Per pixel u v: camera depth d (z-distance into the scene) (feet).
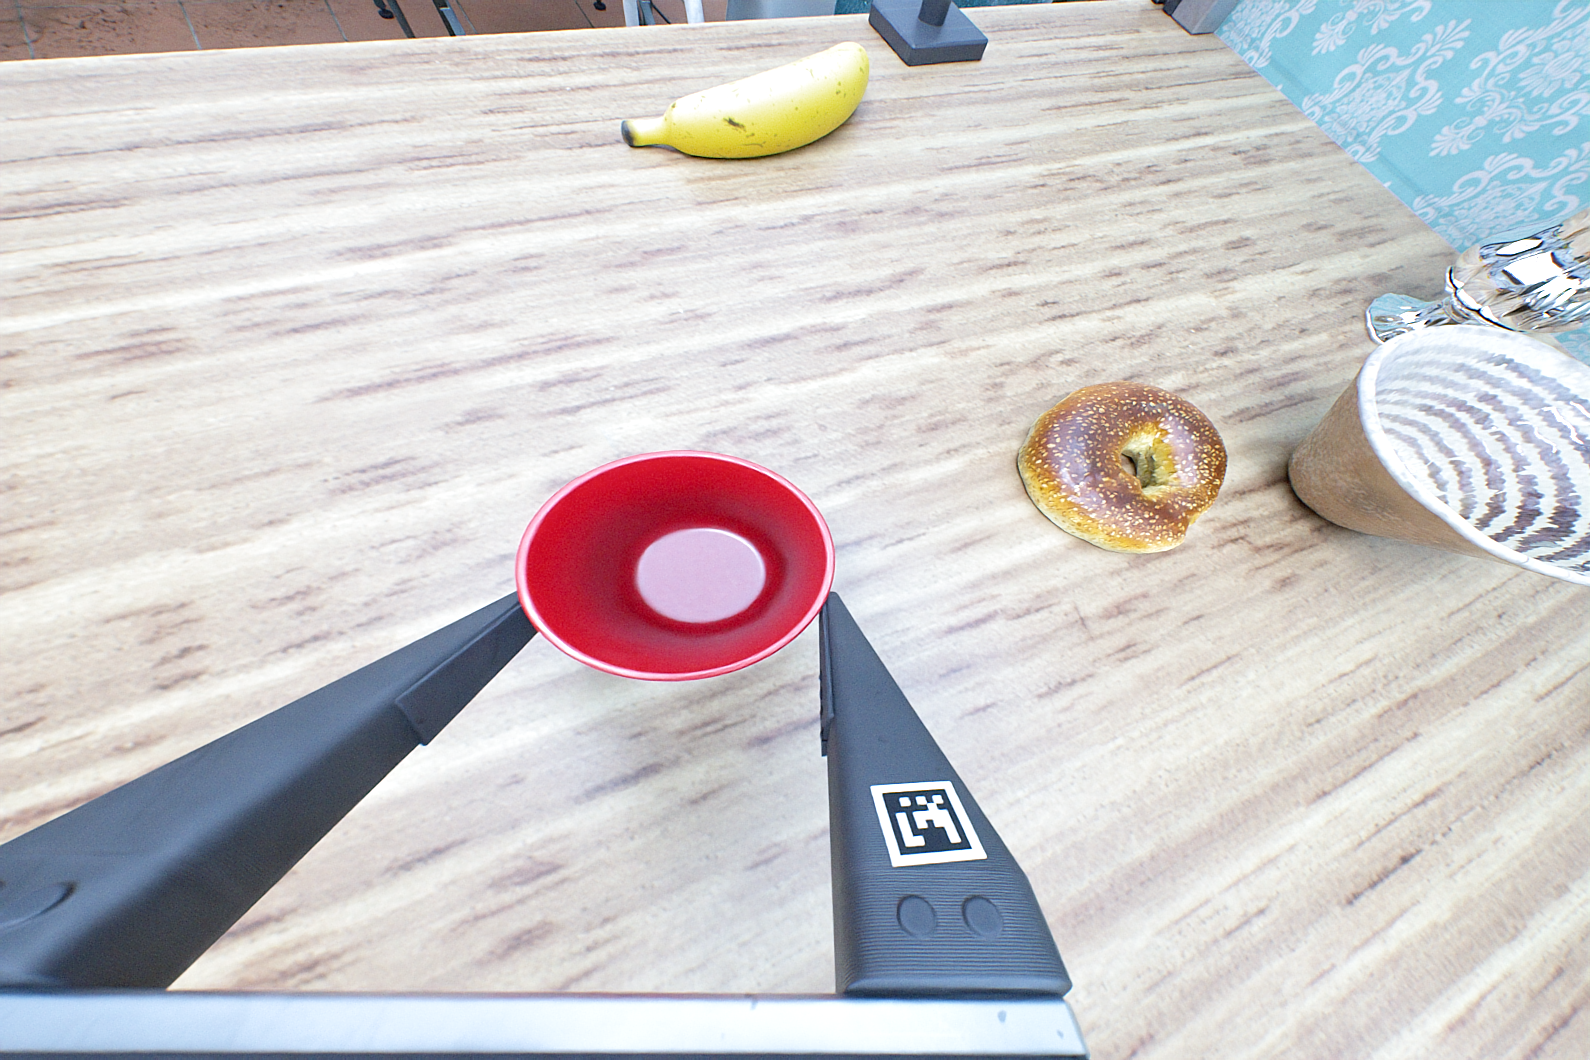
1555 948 0.604
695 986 0.474
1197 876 0.572
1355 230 1.023
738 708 0.559
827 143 0.879
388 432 0.603
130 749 0.471
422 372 0.634
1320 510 0.733
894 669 0.598
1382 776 0.644
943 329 0.780
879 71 0.967
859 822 0.216
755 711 0.561
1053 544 0.685
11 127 0.662
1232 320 0.882
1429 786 0.649
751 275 0.760
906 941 0.170
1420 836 0.625
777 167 0.843
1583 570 0.560
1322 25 1.054
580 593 0.454
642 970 0.472
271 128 0.721
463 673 0.331
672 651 0.443
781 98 0.739
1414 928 0.588
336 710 0.264
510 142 0.776
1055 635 0.642
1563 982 0.592
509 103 0.802
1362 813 0.624
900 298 0.788
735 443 0.665
